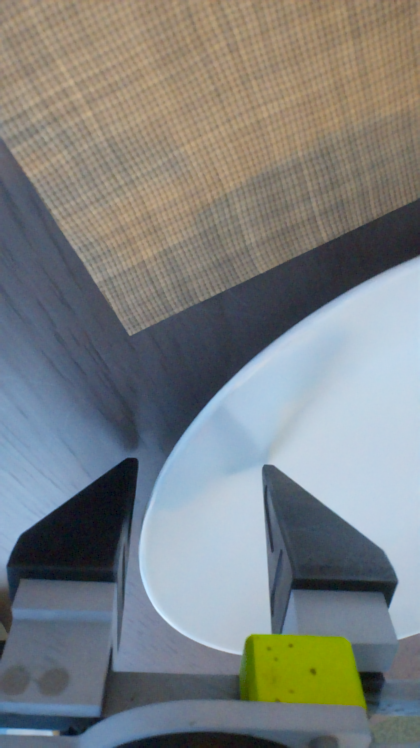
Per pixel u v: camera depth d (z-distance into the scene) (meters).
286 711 0.107
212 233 0.149
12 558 0.135
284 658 0.117
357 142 0.143
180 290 0.158
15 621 0.130
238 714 0.106
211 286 0.159
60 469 0.192
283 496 0.174
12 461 0.185
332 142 0.141
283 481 0.184
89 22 0.113
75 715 0.117
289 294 0.170
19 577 0.135
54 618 0.130
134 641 0.279
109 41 0.116
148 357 0.172
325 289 0.172
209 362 0.179
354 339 0.162
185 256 0.152
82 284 0.151
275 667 0.115
